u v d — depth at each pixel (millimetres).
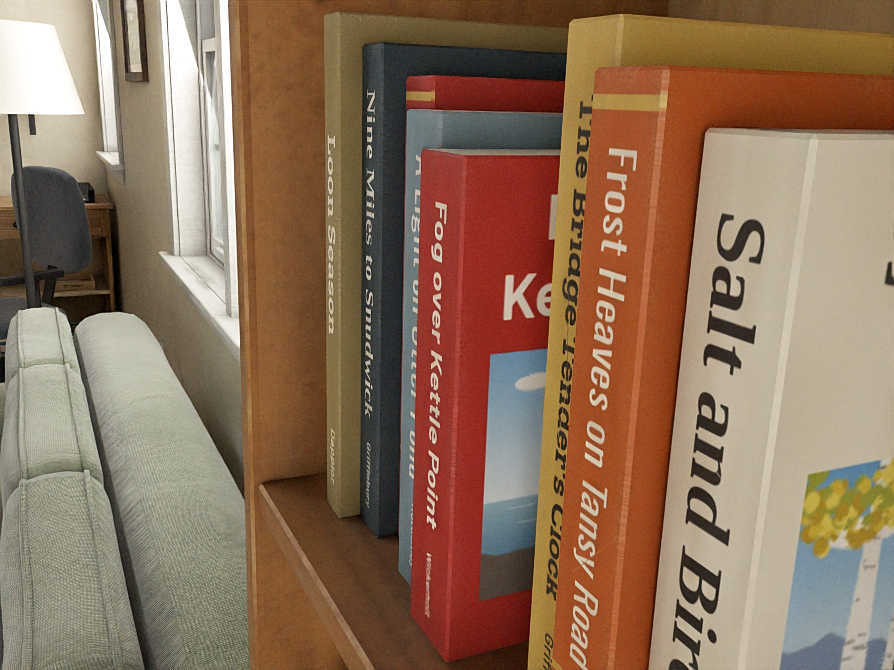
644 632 250
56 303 4558
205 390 2353
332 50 417
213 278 2257
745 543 210
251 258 481
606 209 230
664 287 221
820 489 211
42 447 1262
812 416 203
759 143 195
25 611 897
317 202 489
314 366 513
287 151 475
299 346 506
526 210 318
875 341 206
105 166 4414
